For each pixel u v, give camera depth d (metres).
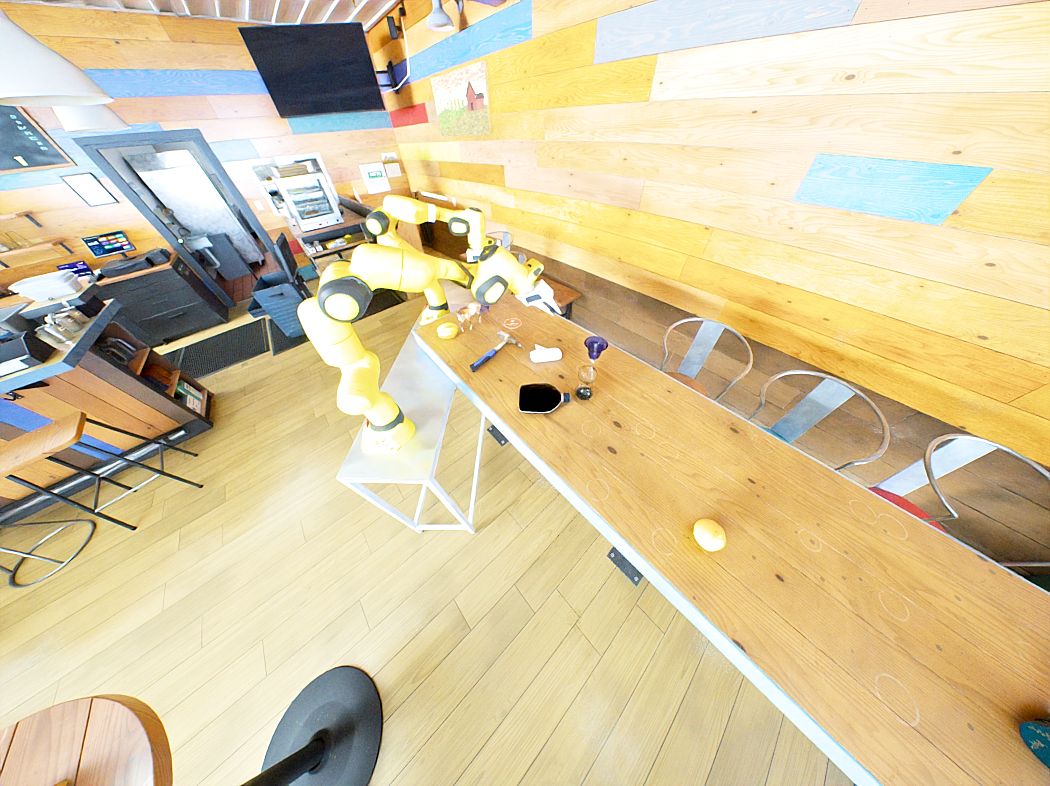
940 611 0.520
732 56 1.204
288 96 2.812
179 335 3.230
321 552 1.501
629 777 0.907
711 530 0.620
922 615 0.519
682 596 0.579
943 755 0.383
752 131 1.294
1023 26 0.693
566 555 1.488
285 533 1.574
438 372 1.313
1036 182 0.797
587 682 1.106
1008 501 1.187
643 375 1.116
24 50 0.591
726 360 2.035
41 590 1.311
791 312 1.562
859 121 1.027
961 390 1.160
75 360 1.368
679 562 0.629
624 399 1.023
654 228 1.950
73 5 1.955
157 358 2.059
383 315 3.474
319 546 1.524
